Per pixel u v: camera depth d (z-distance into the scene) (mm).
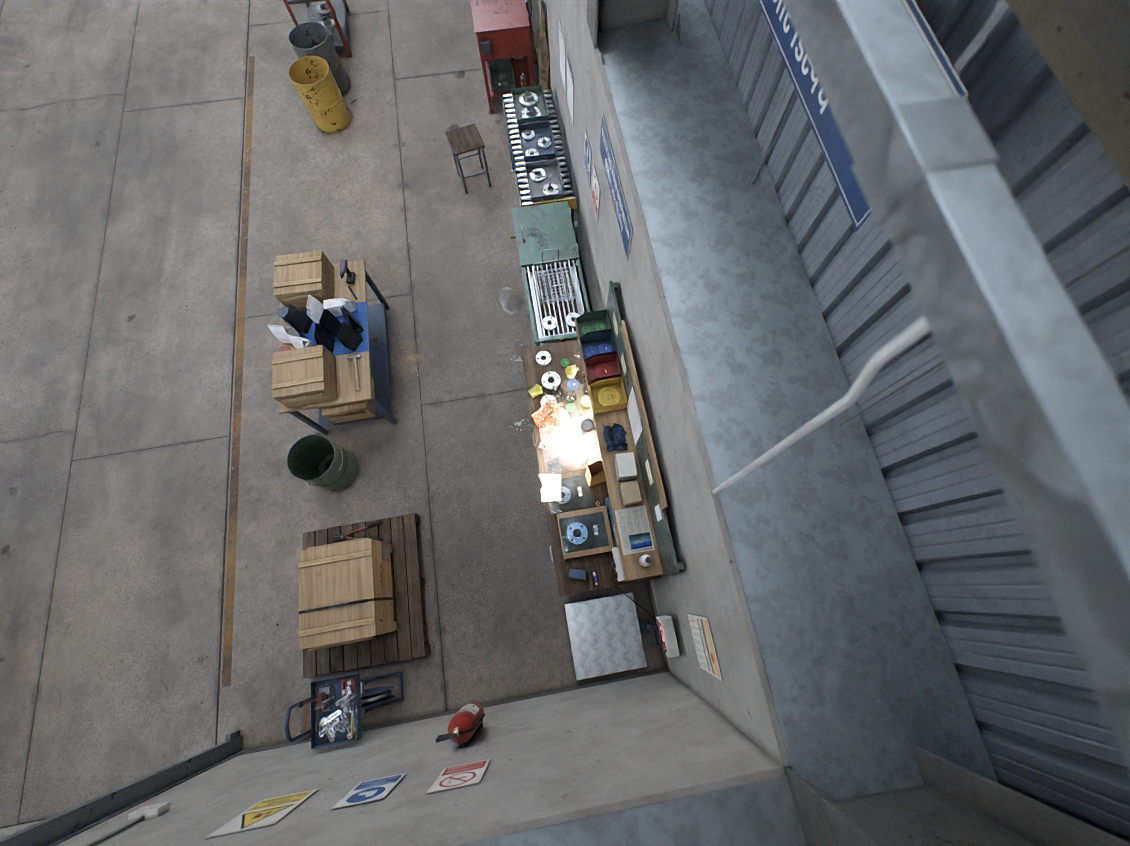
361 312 4318
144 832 2393
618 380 3500
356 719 3441
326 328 4150
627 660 4040
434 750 2900
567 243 4383
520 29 5181
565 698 3654
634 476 3263
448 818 1905
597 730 2701
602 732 2647
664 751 2196
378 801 2229
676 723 2567
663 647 3316
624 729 2629
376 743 3336
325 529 4320
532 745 2645
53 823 2496
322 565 3774
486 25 5161
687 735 2351
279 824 2170
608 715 2966
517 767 2341
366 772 2710
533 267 4368
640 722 2702
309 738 3907
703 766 1954
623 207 2856
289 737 3133
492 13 5218
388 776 2567
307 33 5725
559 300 4144
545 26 4854
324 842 1895
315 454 4500
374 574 3787
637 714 2871
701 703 2855
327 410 4423
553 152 4761
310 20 6305
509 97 5008
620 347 3375
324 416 4437
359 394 4078
